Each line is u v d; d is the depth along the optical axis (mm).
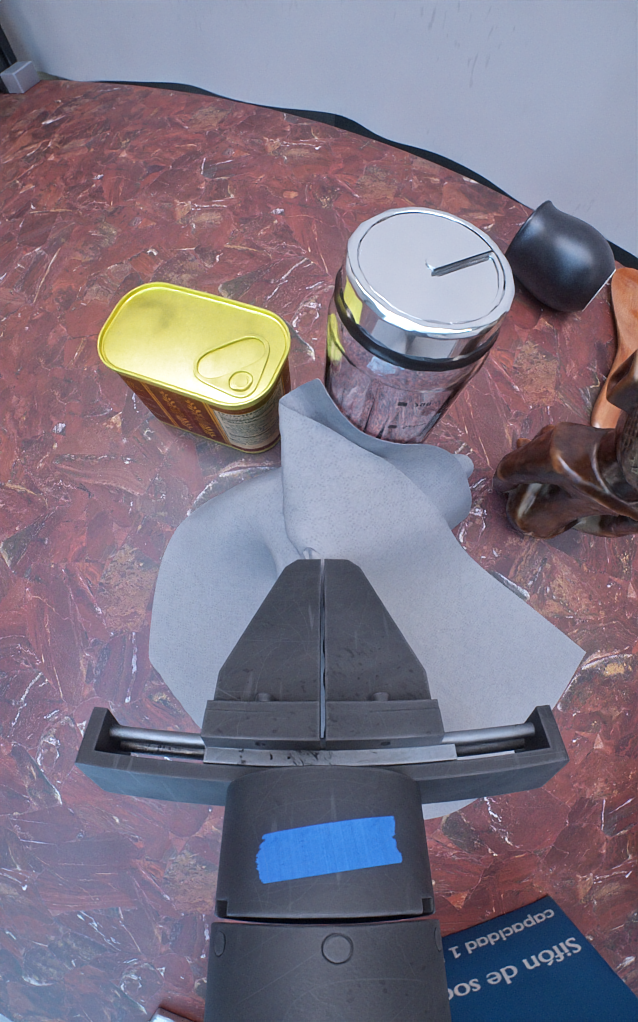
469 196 333
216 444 272
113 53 310
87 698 236
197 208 309
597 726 255
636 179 265
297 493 191
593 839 238
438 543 231
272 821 83
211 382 194
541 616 265
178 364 196
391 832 83
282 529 202
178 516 262
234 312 203
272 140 333
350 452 191
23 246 294
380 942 60
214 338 200
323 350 290
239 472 270
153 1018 177
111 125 331
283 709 115
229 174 320
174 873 217
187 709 238
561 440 184
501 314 110
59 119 333
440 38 226
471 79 254
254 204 313
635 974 210
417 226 114
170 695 241
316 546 184
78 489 260
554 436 187
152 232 302
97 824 219
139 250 298
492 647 259
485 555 272
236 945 61
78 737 230
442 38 225
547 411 295
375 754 111
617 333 306
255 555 234
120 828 220
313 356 289
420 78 268
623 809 244
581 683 260
